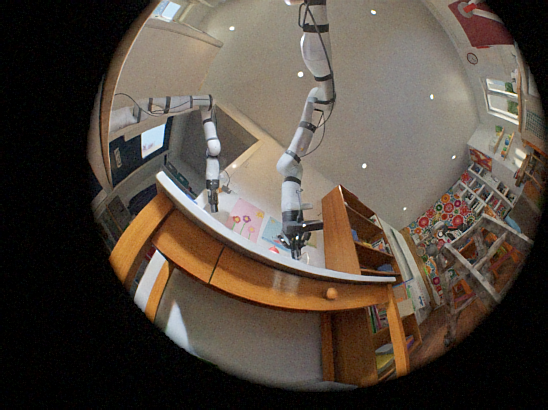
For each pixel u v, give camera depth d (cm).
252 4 88.2
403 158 200.7
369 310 38.2
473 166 187.9
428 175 219.2
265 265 20.9
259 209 83.0
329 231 105.5
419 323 52.9
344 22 112.6
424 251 193.6
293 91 155.9
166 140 125.3
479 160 160.5
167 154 141.9
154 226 8.7
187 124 162.7
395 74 143.4
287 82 150.4
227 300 27.6
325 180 204.1
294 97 159.4
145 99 21.4
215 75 135.2
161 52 26.5
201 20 80.4
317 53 30.4
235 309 26.1
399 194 236.0
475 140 166.3
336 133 181.8
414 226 272.8
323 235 107.5
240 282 14.7
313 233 102.3
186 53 50.0
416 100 157.9
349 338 25.1
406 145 190.4
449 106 156.3
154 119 54.1
